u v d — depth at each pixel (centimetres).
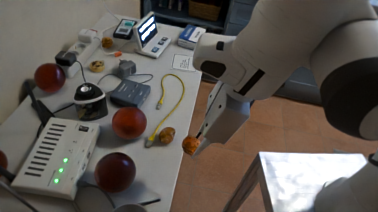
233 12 151.9
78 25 92.7
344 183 56.8
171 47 96.5
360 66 21.1
